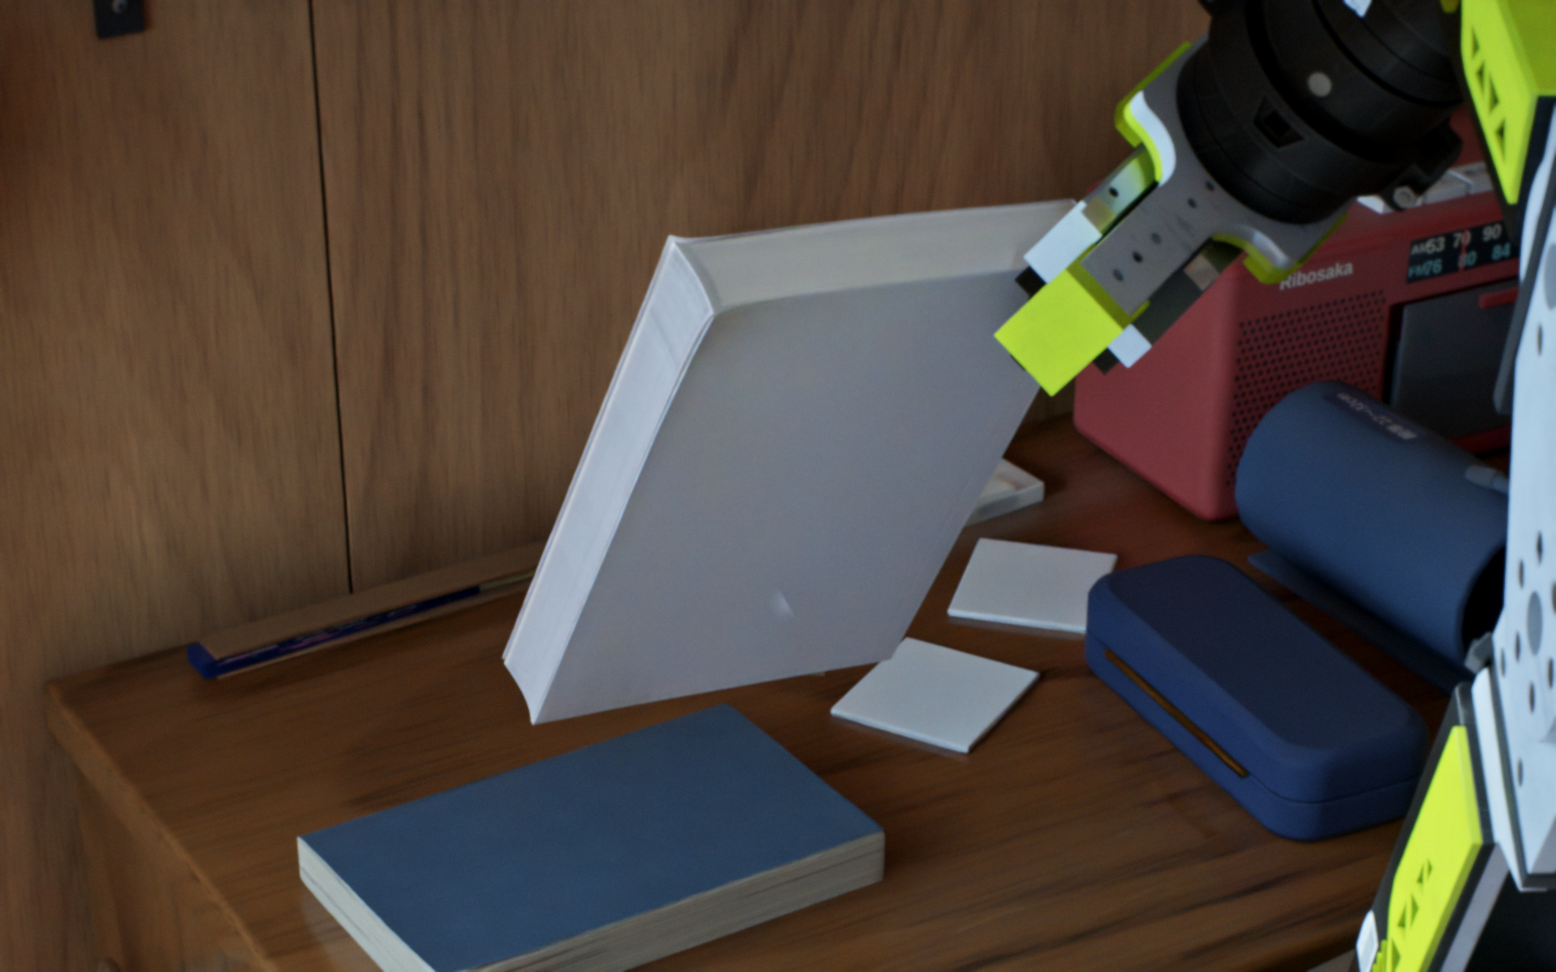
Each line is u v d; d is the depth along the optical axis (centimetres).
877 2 138.6
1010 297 92.4
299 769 125.6
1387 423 134.7
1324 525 134.0
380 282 132.3
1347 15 80.7
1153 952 115.9
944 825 122.8
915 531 100.9
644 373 90.8
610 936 113.5
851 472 96.6
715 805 119.9
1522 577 62.0
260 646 131.4
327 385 133.2
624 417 92.3
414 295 133.4
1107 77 146.8
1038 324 82.7
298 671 131.8
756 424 92.4
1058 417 152.3
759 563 98.7
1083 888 119.3
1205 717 124.4
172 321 128.2
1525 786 63.8
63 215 123.8
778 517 97.0
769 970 114.7
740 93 137.1
